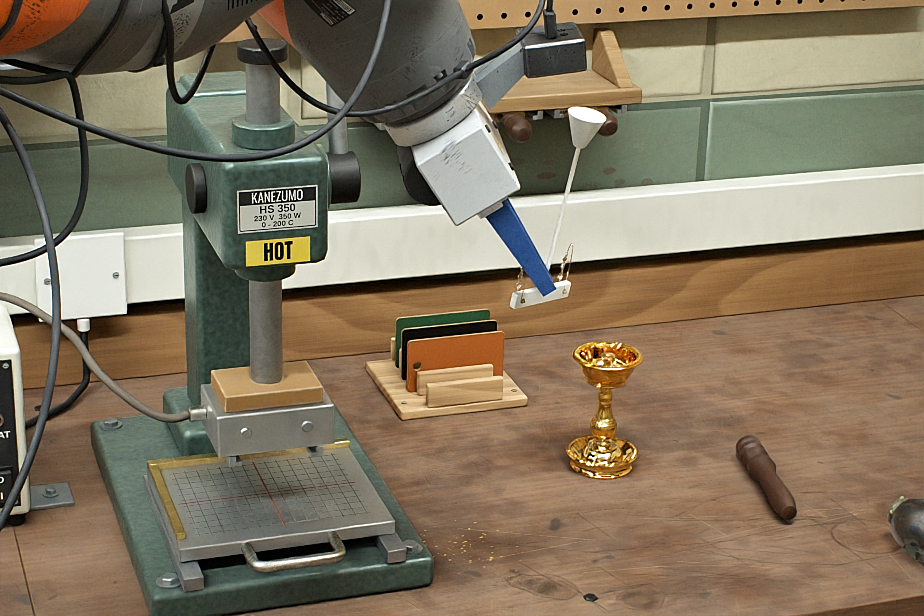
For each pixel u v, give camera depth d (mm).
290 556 1522
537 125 1974
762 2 1977
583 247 2003
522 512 1662
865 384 1941
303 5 1199
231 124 1501
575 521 1648
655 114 2014
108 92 1818
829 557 1600
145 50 1065
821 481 1732
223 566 1504
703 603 1524
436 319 1917
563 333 2048
